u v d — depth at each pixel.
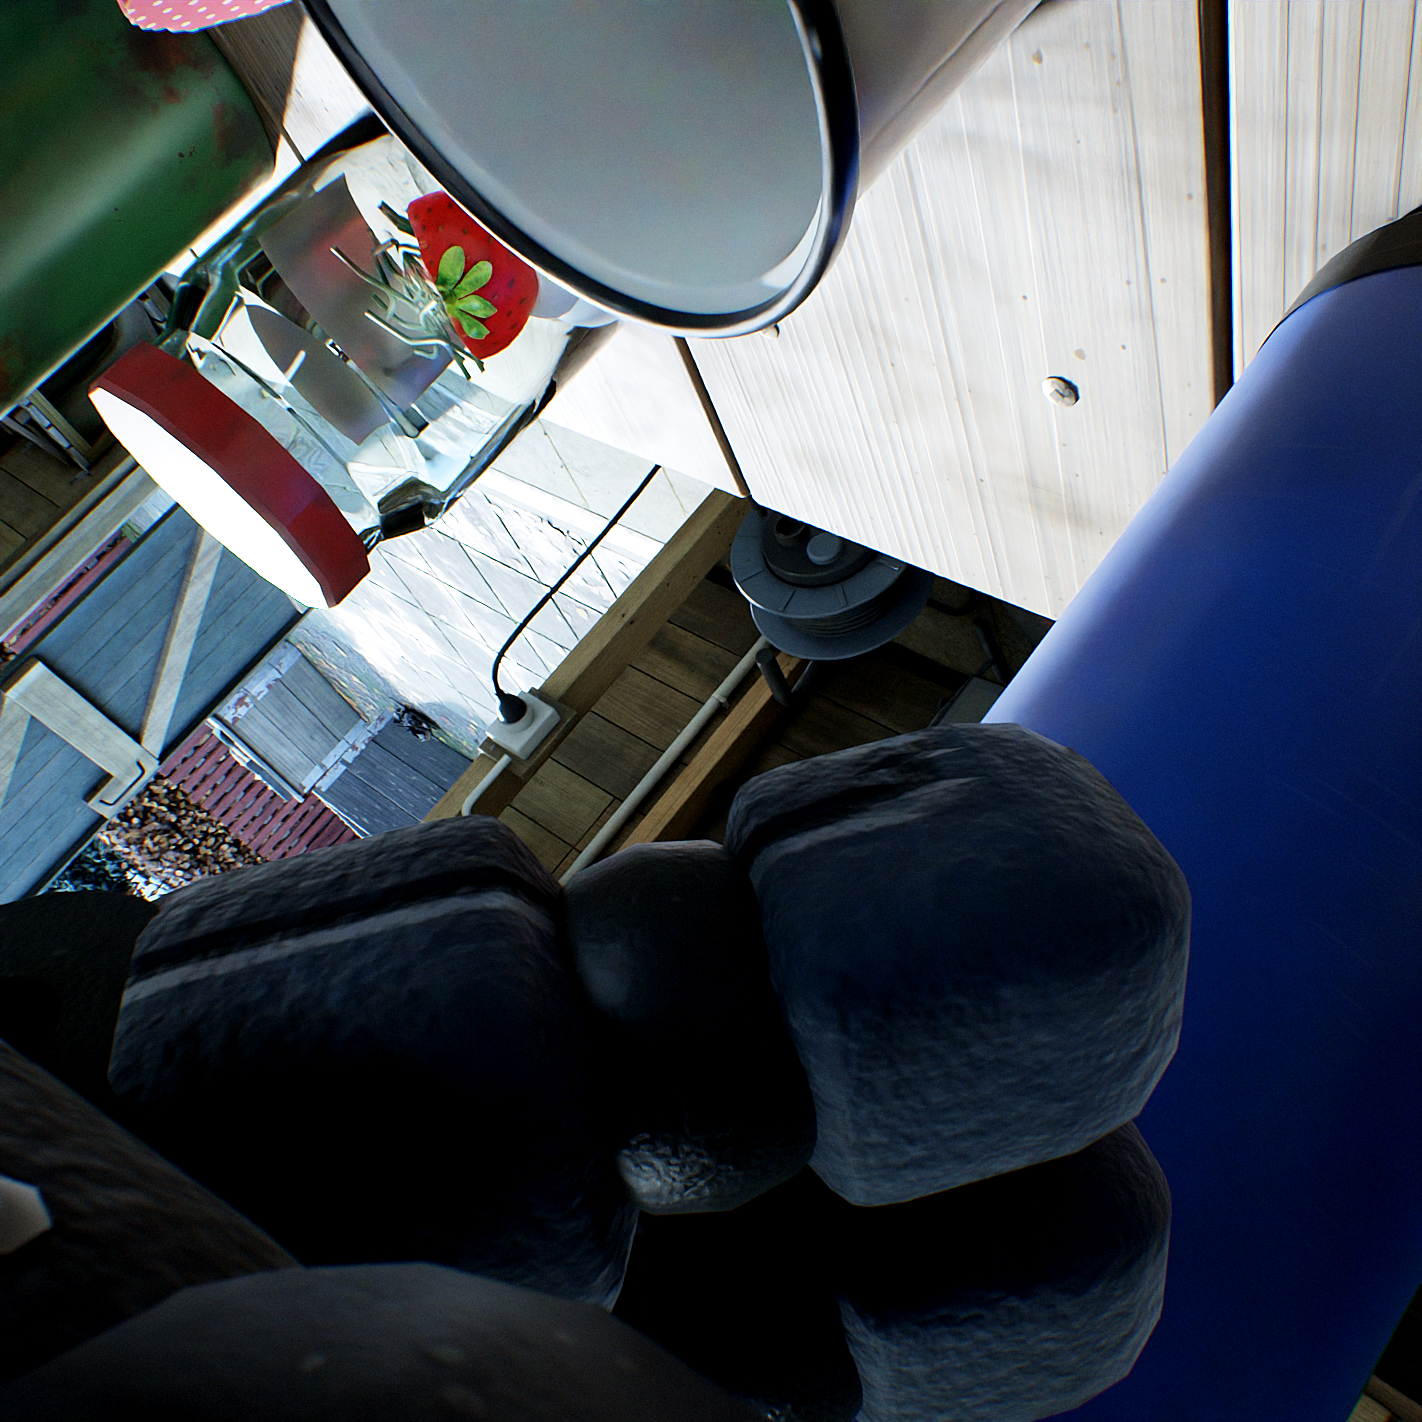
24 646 7.919
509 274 0.223
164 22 0.245
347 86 0.354
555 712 1.850
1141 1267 0.059
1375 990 0.131
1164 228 0.216
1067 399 0.263
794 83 0.191
